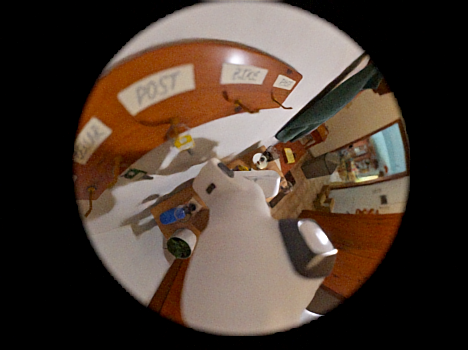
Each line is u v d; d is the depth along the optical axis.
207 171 0.110
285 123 0.399
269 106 0.149
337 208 1.116
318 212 1.036
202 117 0.093
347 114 0.745
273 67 0.060
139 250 0.180
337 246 0.368
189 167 0.240
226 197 0.094
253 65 0.053
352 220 0.436
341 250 0.294
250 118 0.192
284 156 0.992
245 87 0.081
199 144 0.172
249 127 0.237
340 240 0.393
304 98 0.205
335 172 2.458
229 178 0.106
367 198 0.567
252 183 0.129
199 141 0.163
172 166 0.171
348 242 0.294
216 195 0.112
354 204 0.789
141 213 0.261
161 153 0.113
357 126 0.661
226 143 0.253
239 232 0.050
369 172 2.050
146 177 0.084
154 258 0.237
